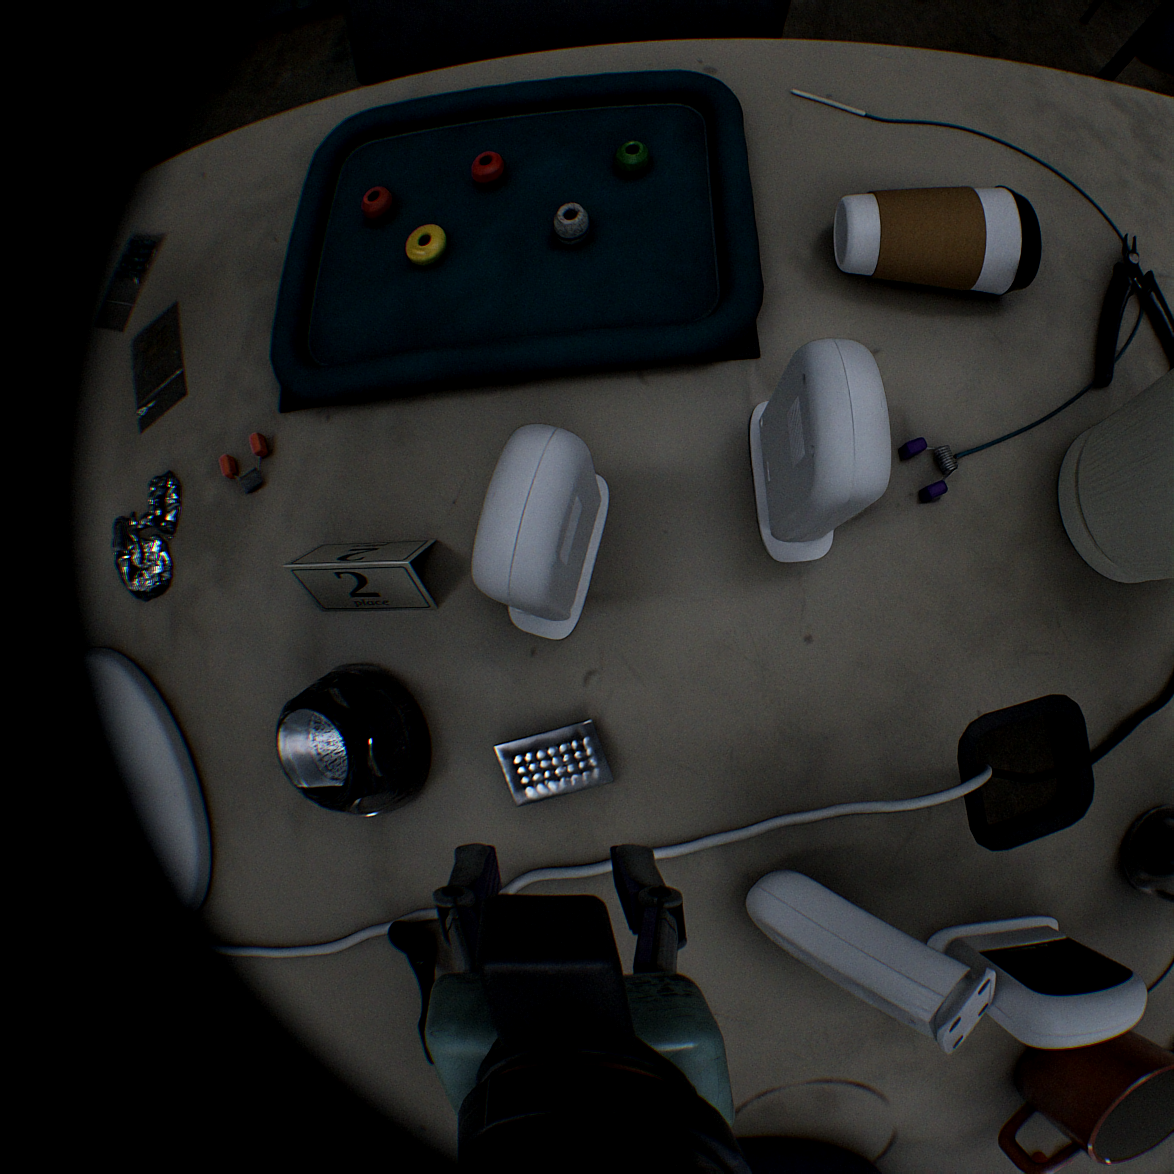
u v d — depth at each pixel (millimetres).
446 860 281
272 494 290
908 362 405
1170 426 304
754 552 359
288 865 248
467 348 317
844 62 447
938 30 1483
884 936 256
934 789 358
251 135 313
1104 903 368
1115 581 413
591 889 299
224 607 268
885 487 275
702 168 388
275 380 301
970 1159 304
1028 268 385
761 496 361
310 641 283
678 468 358
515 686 313
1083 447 403
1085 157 488
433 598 309
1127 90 530
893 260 374
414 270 329
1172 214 502
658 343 345
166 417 271
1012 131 473
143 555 244
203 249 292
